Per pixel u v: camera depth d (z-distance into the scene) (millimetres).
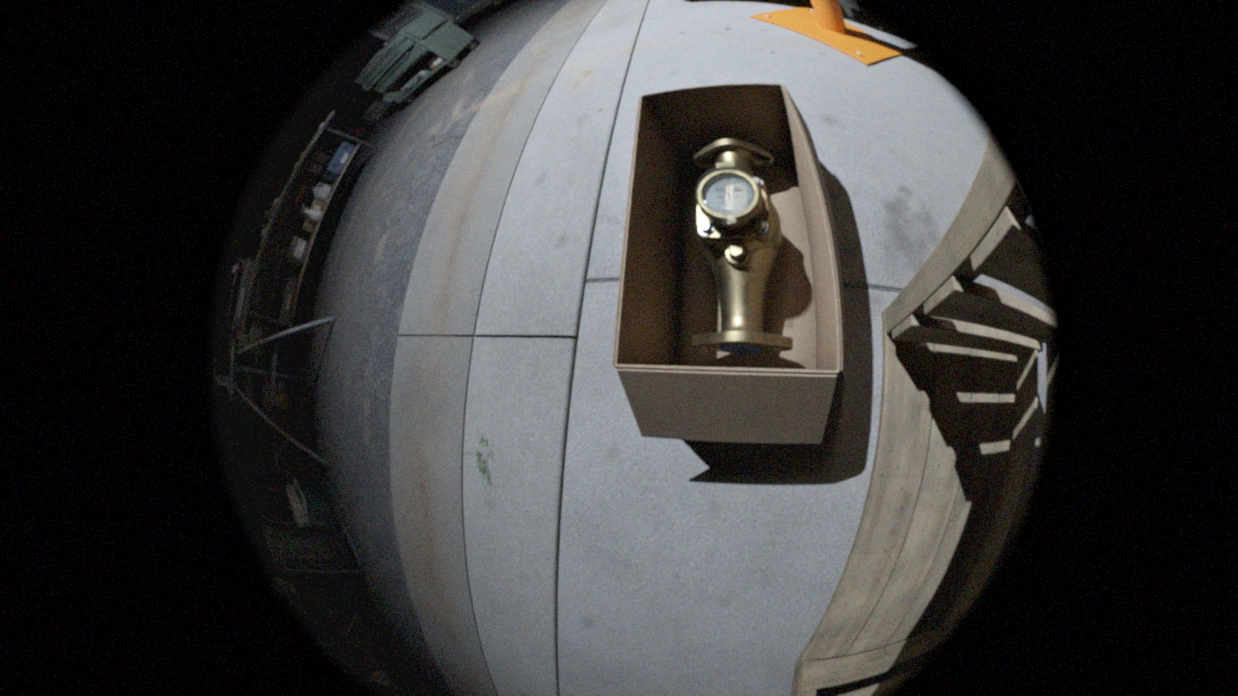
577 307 640
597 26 870
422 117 1402
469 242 834
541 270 691
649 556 522
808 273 482
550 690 544
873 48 370
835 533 410
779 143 478
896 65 349
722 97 394
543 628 579
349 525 1097
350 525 1089
